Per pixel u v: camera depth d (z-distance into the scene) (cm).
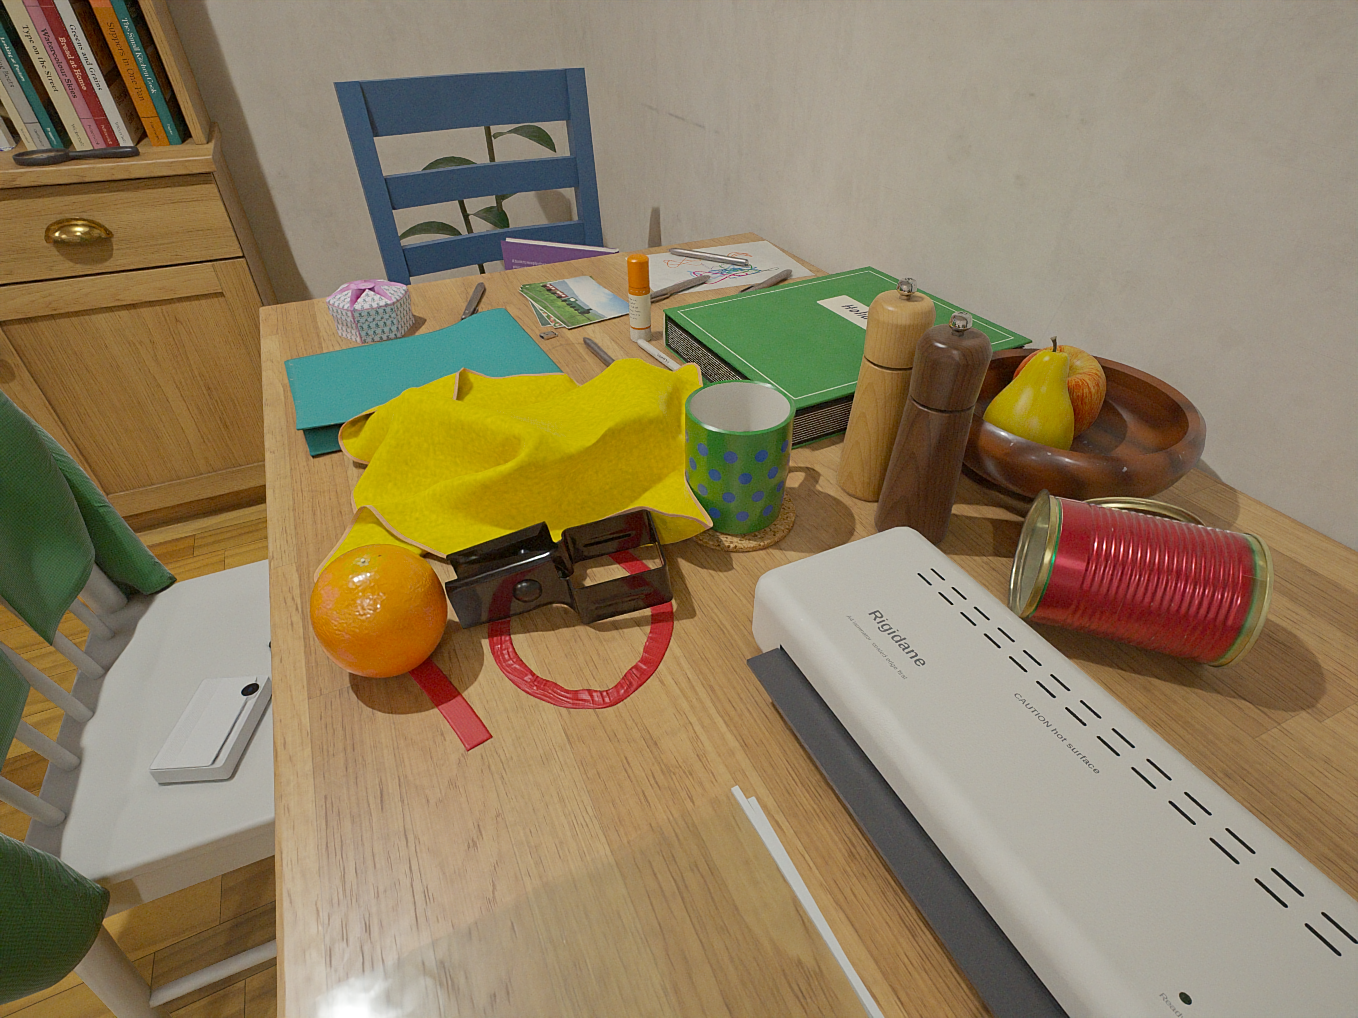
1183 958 27.0
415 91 116.3
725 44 116.6
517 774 40.3
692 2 122.3
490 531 57.1
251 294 154.3
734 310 81.7
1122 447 62.1
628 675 45.7
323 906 34.9
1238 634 41.5
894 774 34.8
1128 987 26.3
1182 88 59.3
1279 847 30.4
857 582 42.9
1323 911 28.4
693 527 52.0
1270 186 55.7
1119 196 65.9
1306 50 51.9
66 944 60.5
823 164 102.1
